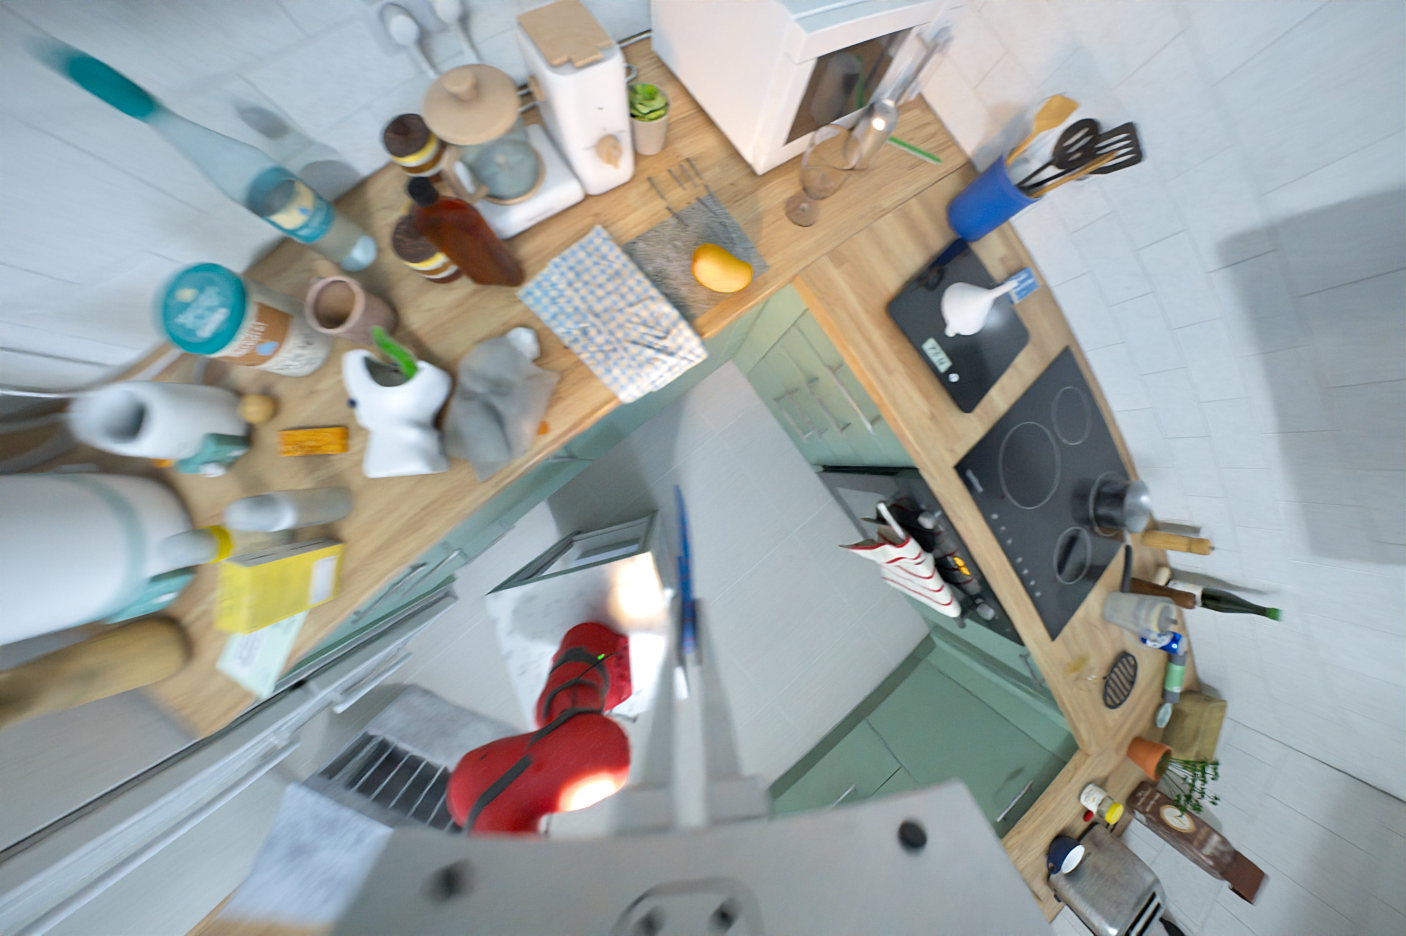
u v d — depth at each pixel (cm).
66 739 37.0
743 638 155.5
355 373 41.4
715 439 153.3
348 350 49.8
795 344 90.4
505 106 37.4
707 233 61.2
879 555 97.5
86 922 73.8
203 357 43.7
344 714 121.6
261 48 29.2
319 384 48.8
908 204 69.7
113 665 36.0
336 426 49.4
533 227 55.5
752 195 63.0
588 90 39.1
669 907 5.0
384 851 5.1
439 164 49.8
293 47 30.6
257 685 45.5
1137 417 77.0
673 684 11.8
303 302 45.4
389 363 51.1
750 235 62.9
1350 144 32.6
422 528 52.2
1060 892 75.7
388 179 50.5
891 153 69.2
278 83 31.9
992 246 74.3
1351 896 64.8
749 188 62.9
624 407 85.4
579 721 45.7
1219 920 68.2
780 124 51.3
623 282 58.0
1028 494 74.9
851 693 166.2
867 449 95.4
